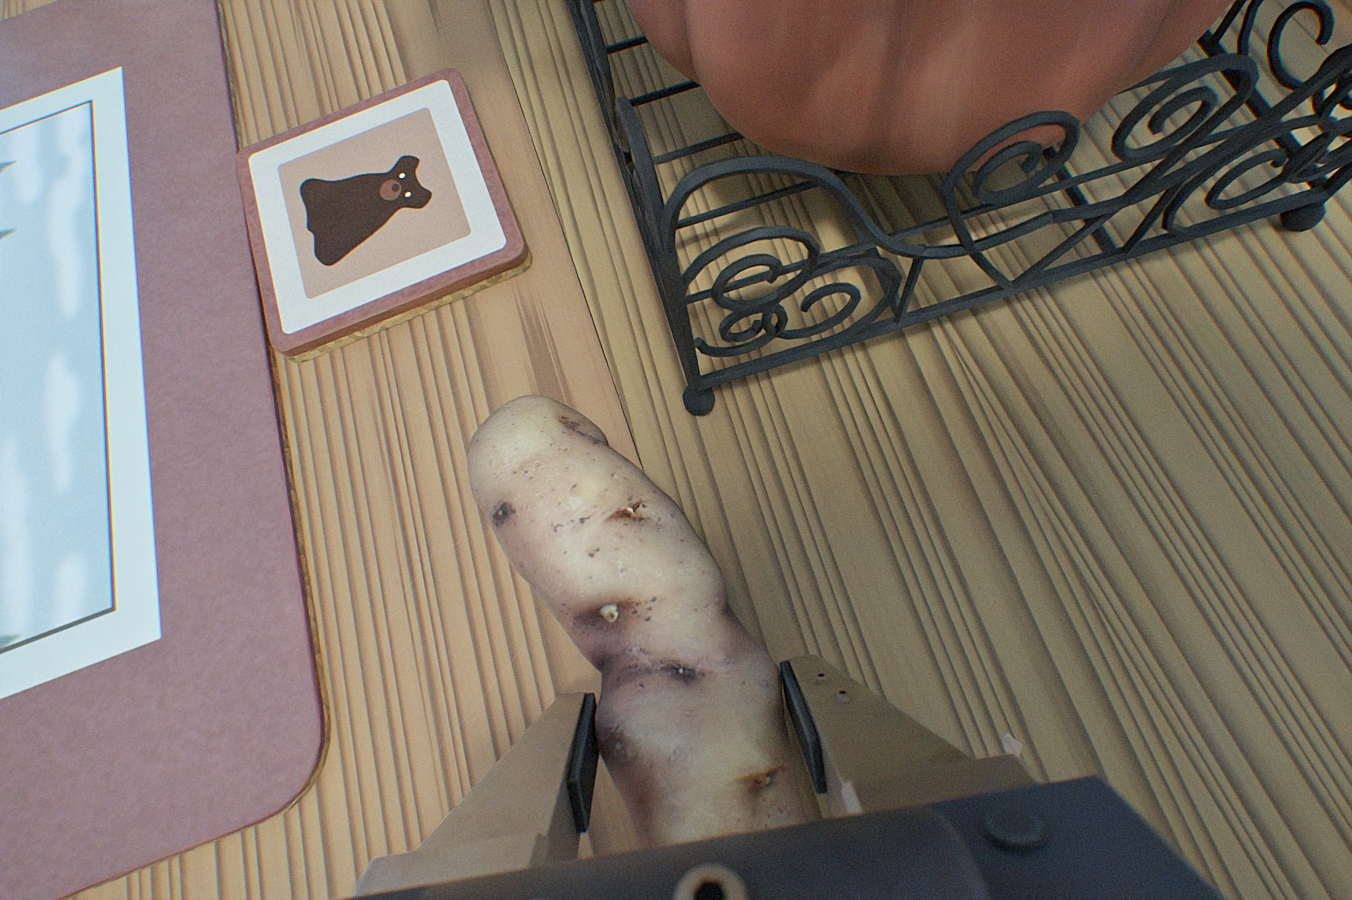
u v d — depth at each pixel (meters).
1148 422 0.187
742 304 0.159
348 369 0.220
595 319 0.217
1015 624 0.173
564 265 0.225
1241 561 0.172
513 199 0.237
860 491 0.189
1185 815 0.156
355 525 0.202
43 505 0.209
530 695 0.180
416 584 0.194
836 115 0.153
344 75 0.266
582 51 0.257
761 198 0.206
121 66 0.274
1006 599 0.175
